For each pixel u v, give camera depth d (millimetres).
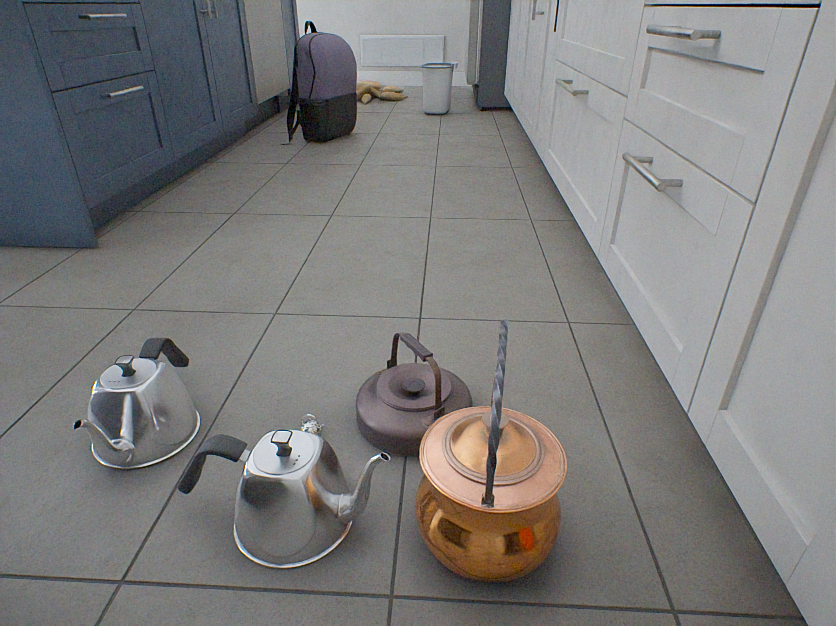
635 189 948
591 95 1227
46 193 1359
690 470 757
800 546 477
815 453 474
